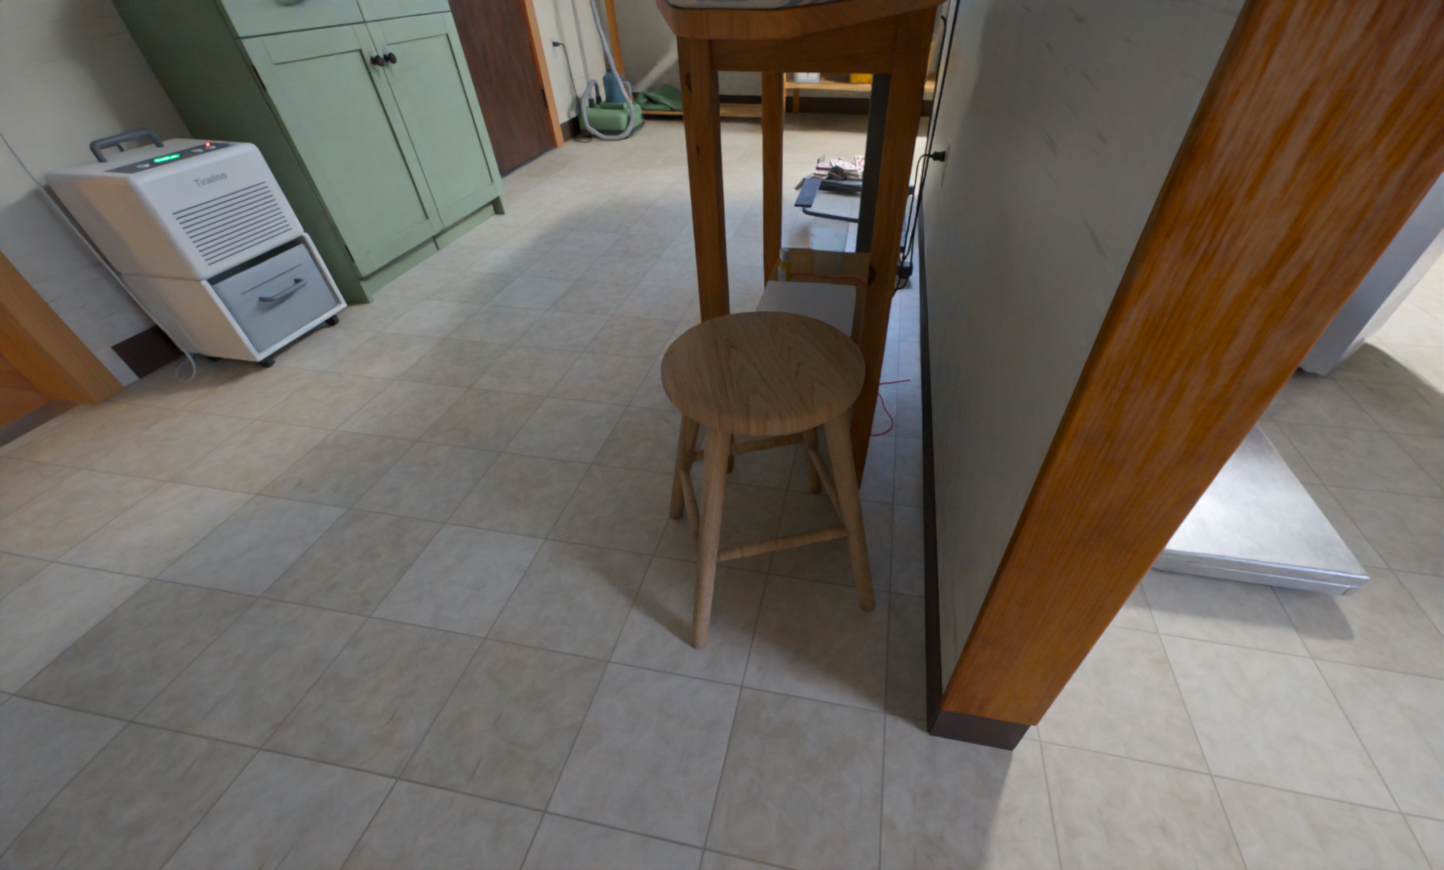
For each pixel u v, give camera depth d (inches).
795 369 31.62
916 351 66.14
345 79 69.25
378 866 29.60
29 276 54.64
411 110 78.57
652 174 118.99
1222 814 30.93
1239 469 46.28
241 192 59.11
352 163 71.28
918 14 27.67
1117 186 16.72
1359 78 11.60
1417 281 60.53
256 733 34.71
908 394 59.86
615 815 31.12
